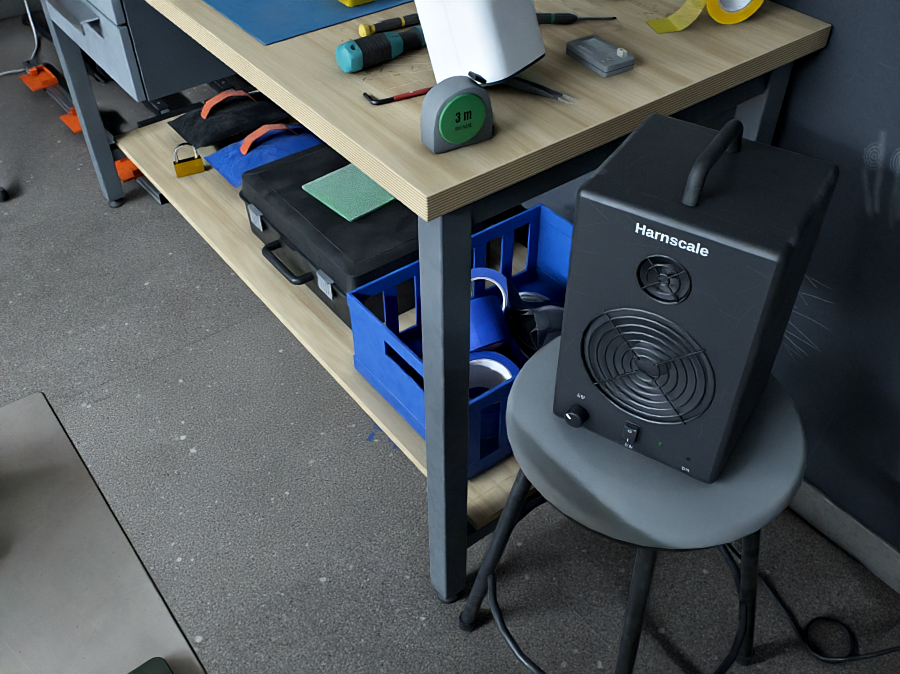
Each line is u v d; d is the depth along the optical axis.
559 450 0.908
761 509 0.859
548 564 1.384
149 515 1.455
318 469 1.524
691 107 1.003
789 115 1.152
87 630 0.523
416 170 0.815
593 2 1.094
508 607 1.330
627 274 0.762
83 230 2.037
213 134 1.941
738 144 0.769
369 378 1.433
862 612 1.321
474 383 1.359
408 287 1.544
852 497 1.347
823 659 1.251
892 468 1.261
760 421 0.933
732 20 1.041
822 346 1.270
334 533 1.428
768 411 0.946
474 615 1.273
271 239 1.679
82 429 1.593
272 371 1.699
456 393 1.022
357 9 1.076
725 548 1.221
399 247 1.507
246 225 1.776
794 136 1.159
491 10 0.835
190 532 1.430
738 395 0.774
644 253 0.738
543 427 0.932
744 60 0.976
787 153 0.776
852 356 1.234
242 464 1.532
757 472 0.886
